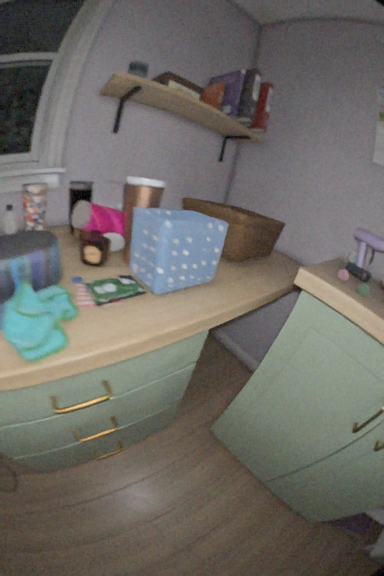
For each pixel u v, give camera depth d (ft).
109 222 1.610
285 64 1.664
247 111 1.880
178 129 2.399
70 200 1.717
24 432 0.761
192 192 3.195
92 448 1.381
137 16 0.797
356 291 1.032
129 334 0.876
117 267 1.438
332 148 1.855
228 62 1.916
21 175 1.549
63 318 0.829
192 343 1.316
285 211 2.803
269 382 1.470
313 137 2.020
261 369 1.530
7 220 1.524
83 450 1.308
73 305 0.948
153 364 1.167
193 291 1.338
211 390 3.280
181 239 1.117
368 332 0.792
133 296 1.133
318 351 1.104
